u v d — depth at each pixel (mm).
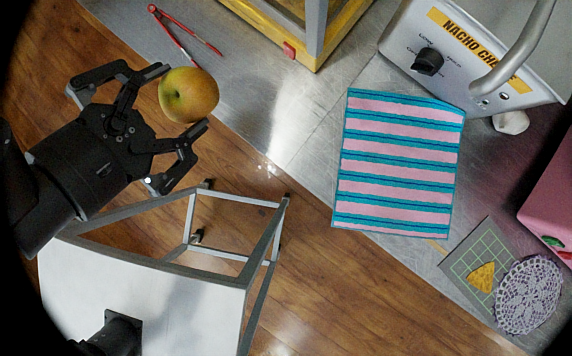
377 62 484
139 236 1382
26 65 1415
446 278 471
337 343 1364
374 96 480
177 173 276
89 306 436
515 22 266
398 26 368
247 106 481
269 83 482
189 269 469
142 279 438
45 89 1410
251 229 1384
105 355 346
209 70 483
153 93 1408
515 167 477
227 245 1381
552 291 465
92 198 194
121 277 438
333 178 477
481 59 306
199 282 438
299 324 1367
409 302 1371
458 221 474
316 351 1362
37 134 1400
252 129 479
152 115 1404
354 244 1382
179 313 436
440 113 475
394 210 473
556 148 479
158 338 434
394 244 473
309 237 1383
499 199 475
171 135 1400
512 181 476
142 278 438
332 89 482
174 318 436
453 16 280
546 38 266
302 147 478
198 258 1379
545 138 479
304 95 482
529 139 479
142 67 1413
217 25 486
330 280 1376
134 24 486
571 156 409
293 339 1364
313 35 321
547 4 196
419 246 473
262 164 1396
